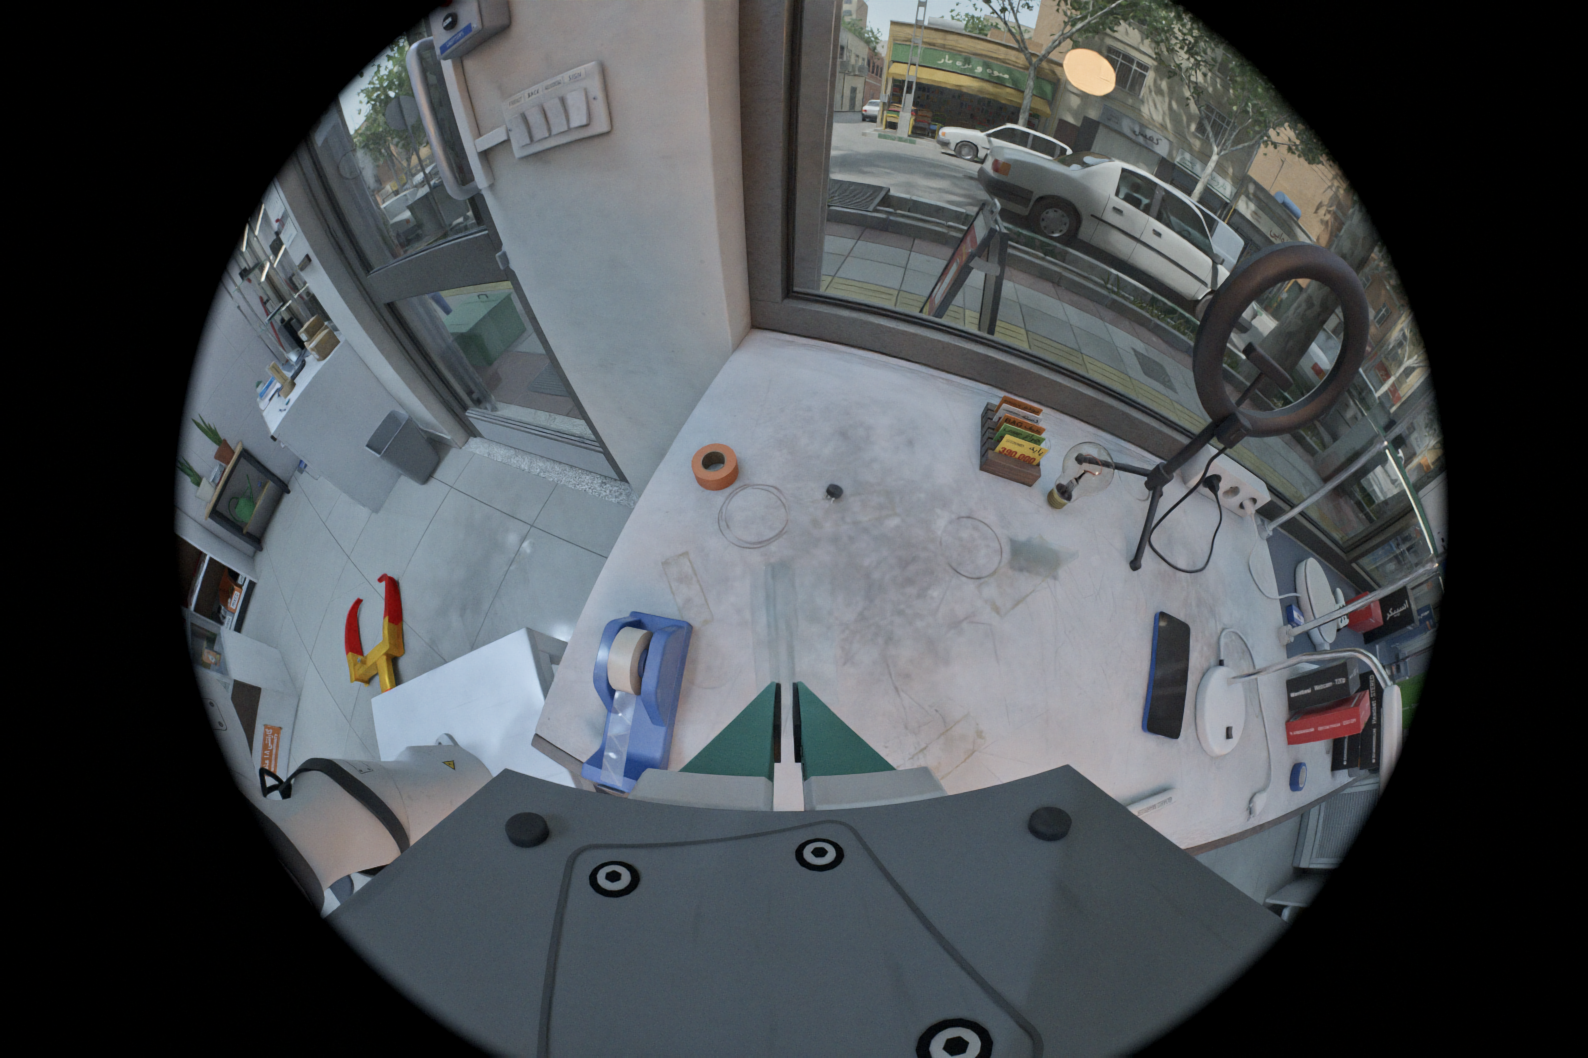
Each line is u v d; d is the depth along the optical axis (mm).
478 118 176
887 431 440
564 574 1053
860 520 381
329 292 448
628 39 134
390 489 1148
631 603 327
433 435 1248
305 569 876
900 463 418
